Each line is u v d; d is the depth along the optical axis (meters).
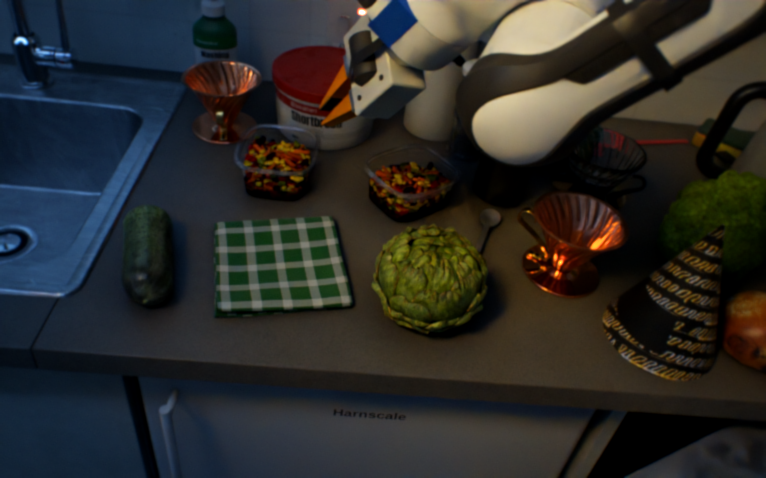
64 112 0.996
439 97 0.968
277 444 0.798
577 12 0.480
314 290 0.719
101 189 1.081
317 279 0.735
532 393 0.670
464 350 0.688
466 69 0.898
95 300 0.683
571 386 0.666
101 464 0.830
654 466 0.692
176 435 0.785
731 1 0.354
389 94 0.609
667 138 1.121
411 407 0.745
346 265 0.771
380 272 0.680
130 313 0.675
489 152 0.484
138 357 0.634
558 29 0.466
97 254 0.733
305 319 0.696
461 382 0.659
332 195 0.878
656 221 0.918
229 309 0.677
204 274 0.732
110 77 1.056
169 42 1.074
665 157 1.067
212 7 0.943
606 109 0.426
